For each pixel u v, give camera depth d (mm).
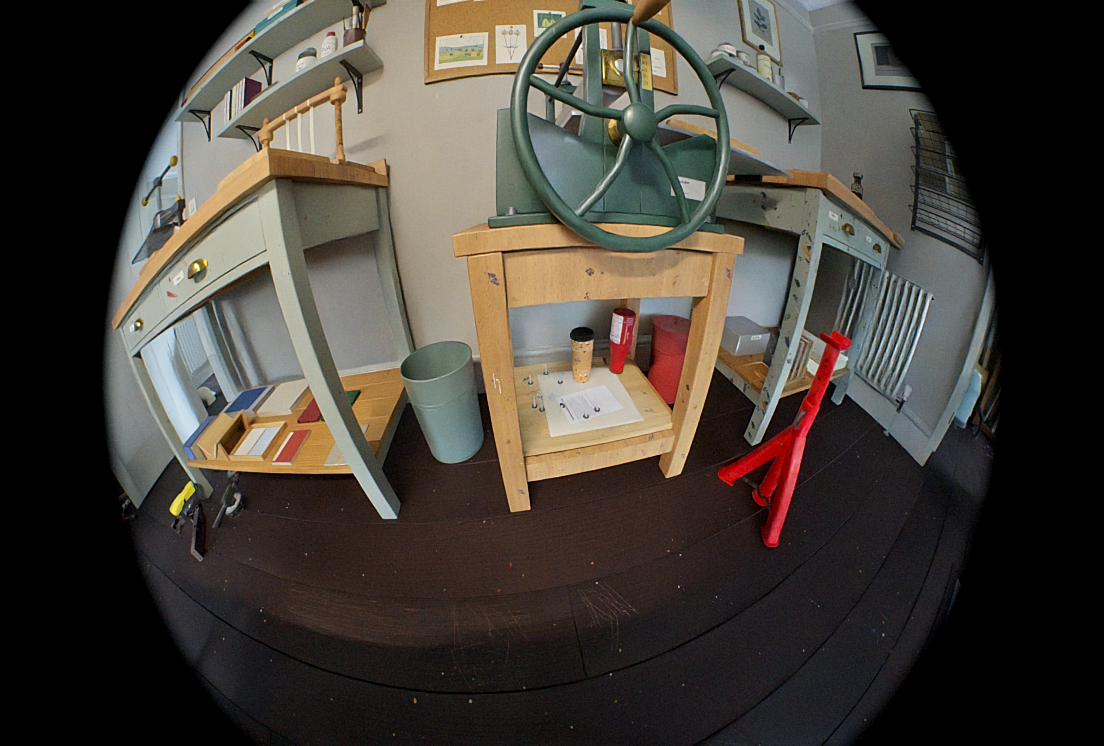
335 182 454
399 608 472
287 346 912
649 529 656
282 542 524
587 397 851
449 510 723
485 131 741
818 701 164
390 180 748
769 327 1276
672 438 724
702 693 300
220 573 329
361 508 694
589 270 465
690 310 1223
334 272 842
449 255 929
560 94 276
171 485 449
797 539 522
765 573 479
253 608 315
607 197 415
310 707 196
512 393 538
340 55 357
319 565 507
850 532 461
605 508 725
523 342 1153
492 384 520
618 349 898
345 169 462
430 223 859
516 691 362
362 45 365
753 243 1098
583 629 462
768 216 647
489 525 689
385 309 966
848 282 882
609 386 896
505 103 702
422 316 1015
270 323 838
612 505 731
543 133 349
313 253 780
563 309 1116
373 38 442
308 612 388
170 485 444
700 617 441
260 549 472
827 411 938
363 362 1046
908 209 422
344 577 502
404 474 825
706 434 931
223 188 191
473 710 310
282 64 333
